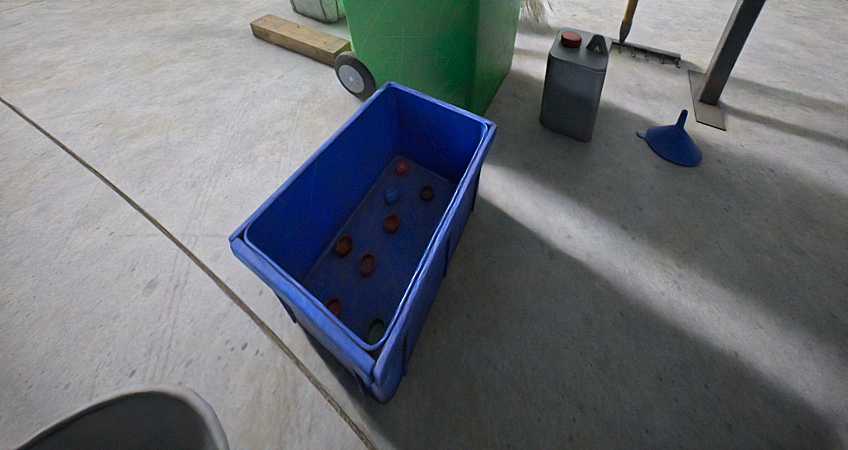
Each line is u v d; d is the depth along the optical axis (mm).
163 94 1161
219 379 585
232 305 659
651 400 556
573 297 649
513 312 631
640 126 985
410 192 812
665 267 693
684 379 575
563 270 683
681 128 889
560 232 739
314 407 553
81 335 649
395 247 714
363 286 663
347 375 576
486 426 532
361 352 429
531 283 665
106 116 1089
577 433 528
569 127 935
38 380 611
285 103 1094
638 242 728
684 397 560
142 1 1790
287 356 600
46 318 675
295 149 937
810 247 738
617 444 523
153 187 871
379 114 811
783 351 609
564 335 608
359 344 433
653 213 778
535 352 591
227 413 556
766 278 689
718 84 1018
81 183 897
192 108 1096
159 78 1236
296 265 656
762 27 1442
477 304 640
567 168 867
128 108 1113
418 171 858
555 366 579
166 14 1659
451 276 675
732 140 951
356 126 743
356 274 679
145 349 624
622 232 743
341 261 699
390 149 874
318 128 997
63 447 359
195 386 582
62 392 596
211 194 842
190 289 686
